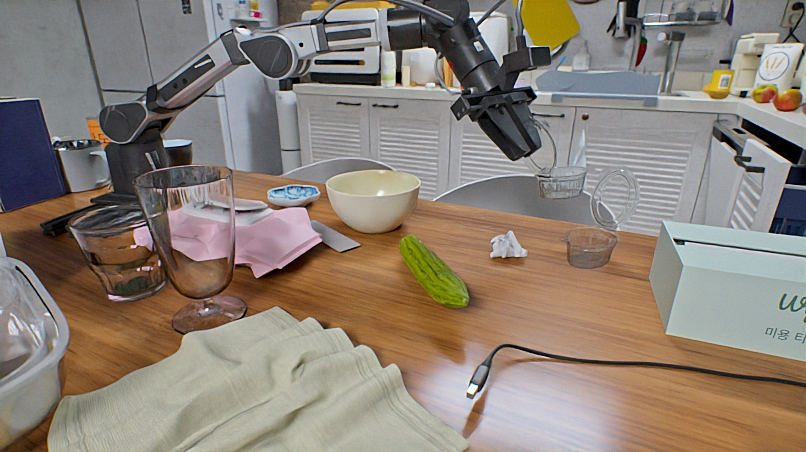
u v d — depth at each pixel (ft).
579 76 6.503
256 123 10.199
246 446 0.930
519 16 1.705
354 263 1.840
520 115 1.905
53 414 1.063
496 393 1.133
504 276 1.735
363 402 1.034
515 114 1.901
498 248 1.868
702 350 1.301
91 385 1.157
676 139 6.079
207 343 1.241
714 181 5.525
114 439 0.938
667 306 1.401
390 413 1.059
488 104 1.798
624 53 7.596
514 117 1.909
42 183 2.580
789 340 1.252
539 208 4.321
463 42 1.891
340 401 1.022
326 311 1.494
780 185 3.165
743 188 3.868
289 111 9.066
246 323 1.404
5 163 2.387
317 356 1.178
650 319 1.454
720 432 1.017
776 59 5.575
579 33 7.793
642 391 1.141
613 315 1.476
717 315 1.302
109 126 2.223
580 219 4.060
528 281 1.697
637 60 7.480
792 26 6.479
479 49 1.882
